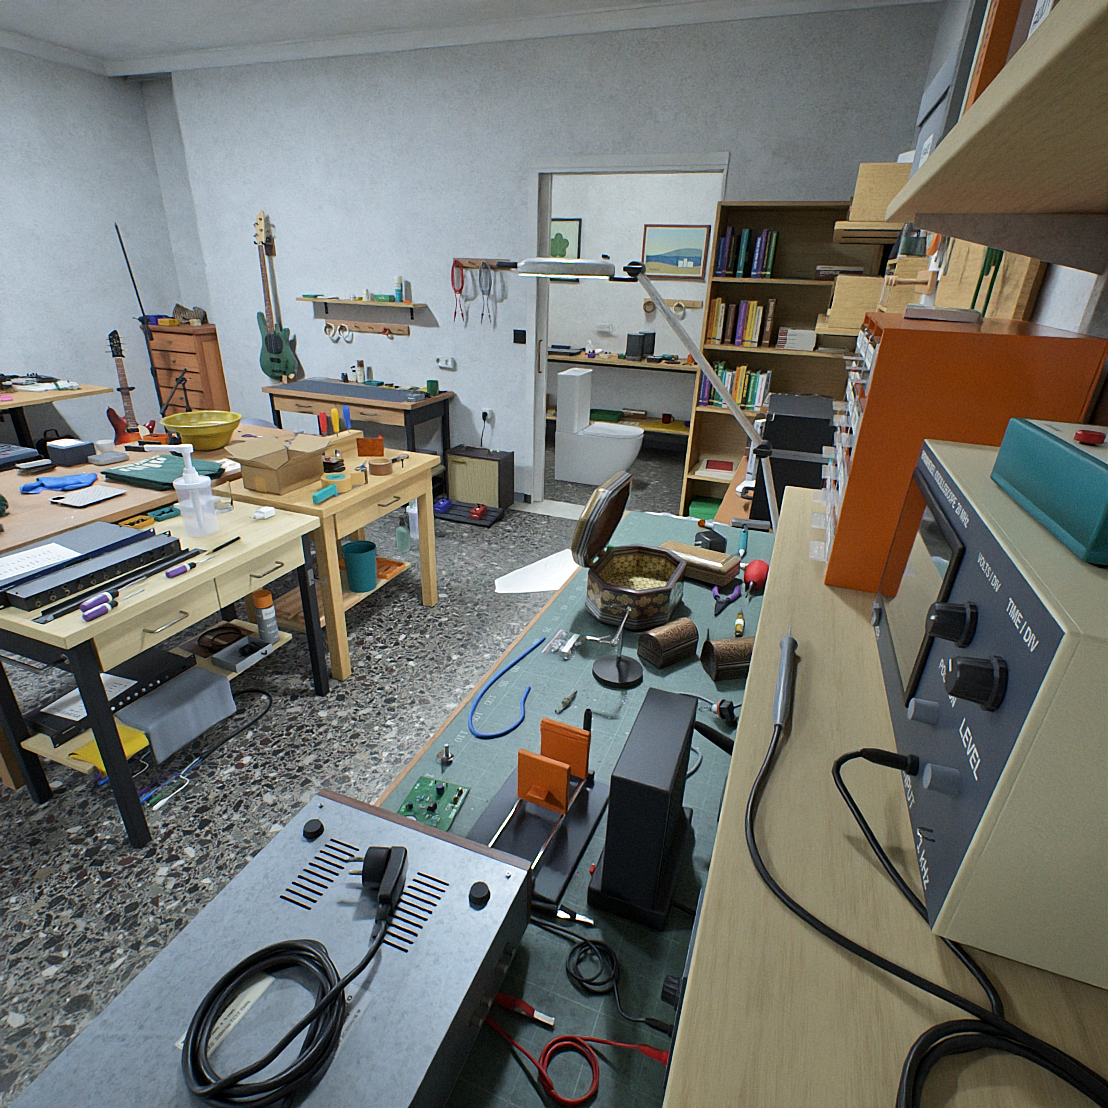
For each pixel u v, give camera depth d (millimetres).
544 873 751
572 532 4137
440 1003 521
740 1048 235
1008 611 257
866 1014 248
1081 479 268
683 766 722
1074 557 268
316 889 612
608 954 669
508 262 976
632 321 5840
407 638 2900
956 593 325
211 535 2053
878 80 3063
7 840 1834
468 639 2910
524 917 658
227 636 2418
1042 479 302
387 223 4221
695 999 251
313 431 5098
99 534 1930
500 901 607
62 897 1678
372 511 2553
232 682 2556
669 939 690
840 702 431
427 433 4718
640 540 1717
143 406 5258
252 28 3751
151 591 1698
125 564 1784
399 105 3910
